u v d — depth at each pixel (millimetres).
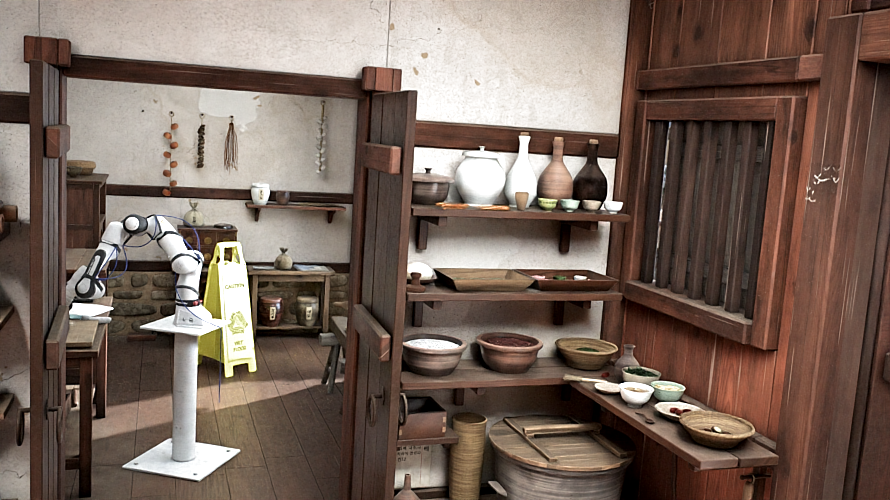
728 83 2652
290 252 7468
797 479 2305
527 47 3039
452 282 2829
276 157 7308
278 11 2749
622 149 3195
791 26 2448
